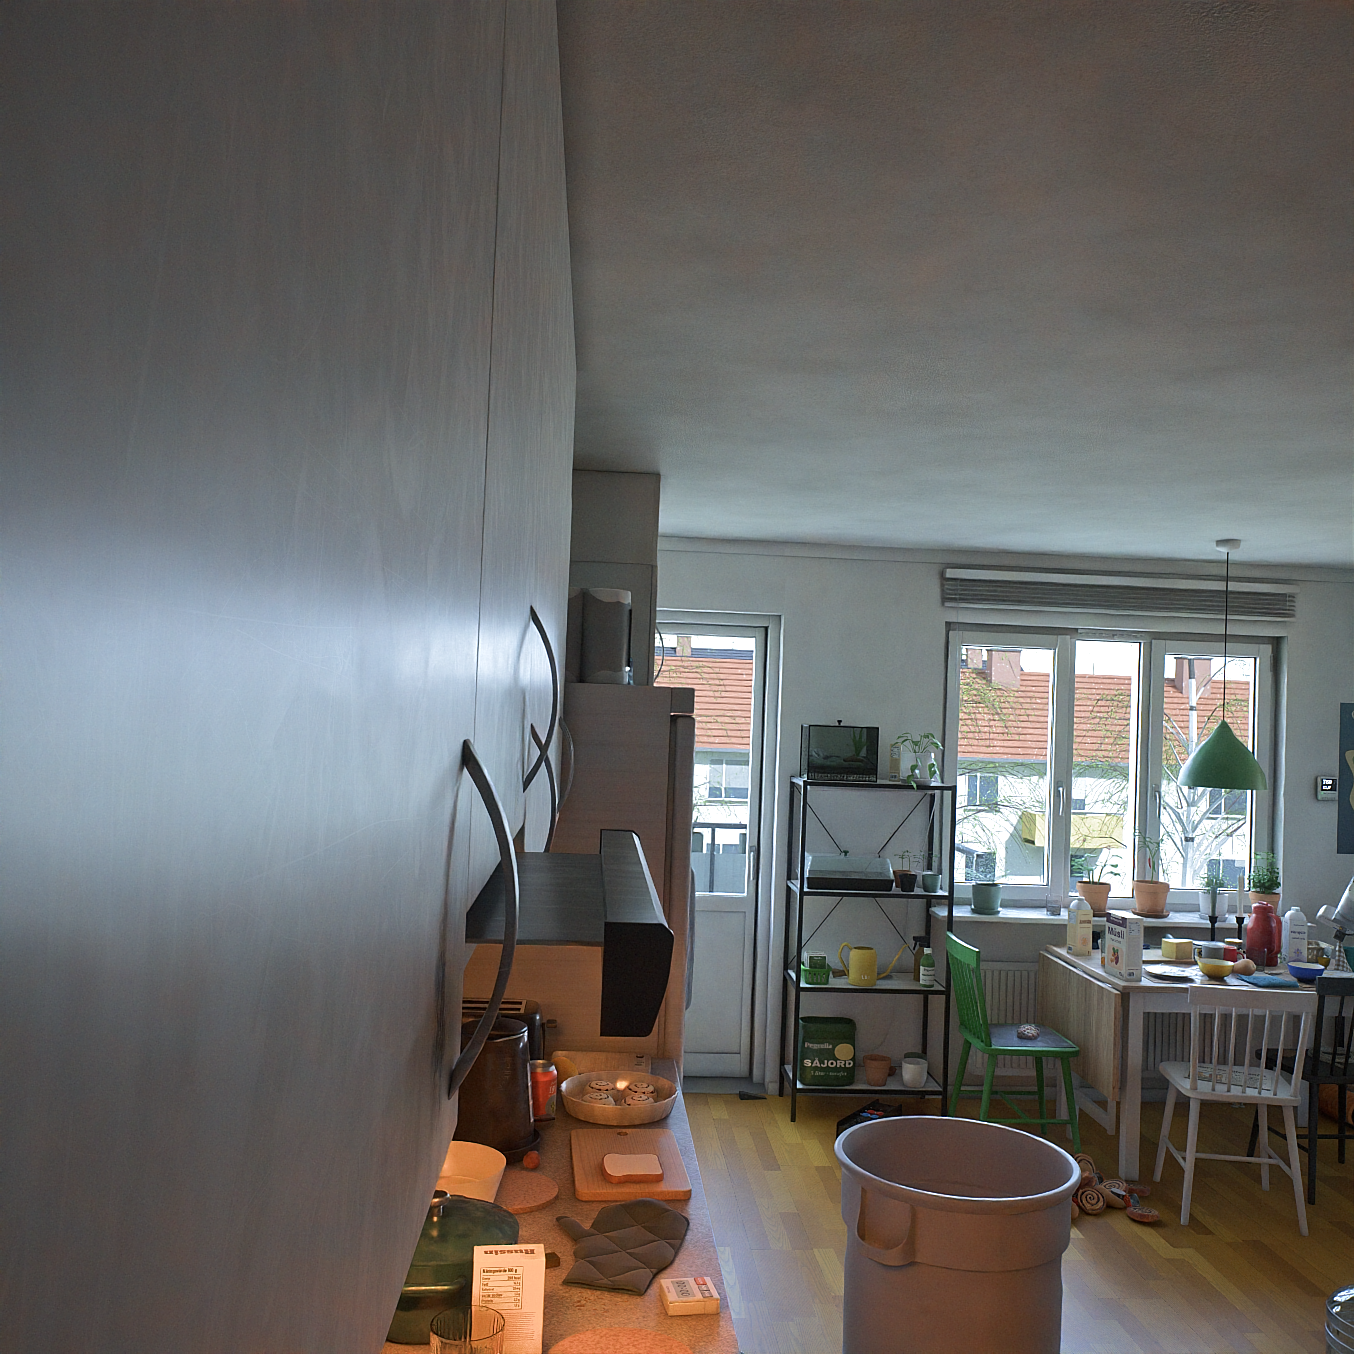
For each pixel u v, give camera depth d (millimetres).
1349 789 5822
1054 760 5797
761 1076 5689
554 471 1810
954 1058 5658
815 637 5664
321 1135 353
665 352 2721
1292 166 1715
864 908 5647
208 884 238
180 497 214
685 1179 2086
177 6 203
